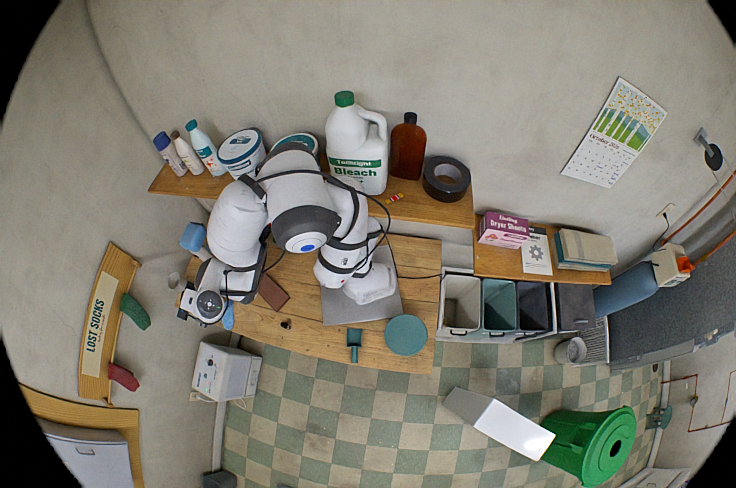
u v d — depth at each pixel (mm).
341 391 1509
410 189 690
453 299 1796
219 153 607
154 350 804
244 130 658
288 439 1277
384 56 468
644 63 248
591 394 1318
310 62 493
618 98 368
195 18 332
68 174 320
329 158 572
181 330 1047
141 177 737
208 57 451
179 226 1047
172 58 424
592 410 1230
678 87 219
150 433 555
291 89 565
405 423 1385
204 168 747
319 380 1545
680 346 661
